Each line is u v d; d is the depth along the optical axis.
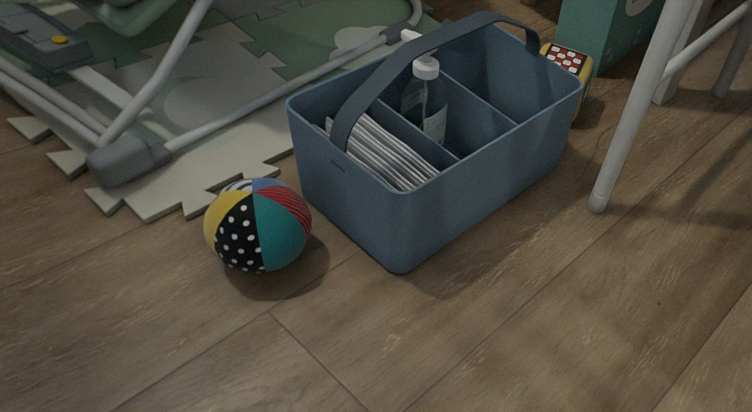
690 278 0.865
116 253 0.725
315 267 0.763
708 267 0.885
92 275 0.701
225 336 0.683
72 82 0.877
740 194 1.005
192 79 0.926
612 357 0.757
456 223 0.801
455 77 0.960
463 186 0.755
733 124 1.130
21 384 0.617
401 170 0.756
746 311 0.845
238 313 0.704
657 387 0.742
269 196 0.690
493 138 0.871
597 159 0.996
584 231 0.886
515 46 0.917
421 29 1.125
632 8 1.114
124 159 0.751
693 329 0.808
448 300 0.767
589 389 0.723
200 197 0.788
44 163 0.790
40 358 0.634
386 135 0.782
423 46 0.705
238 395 0.644
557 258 0.843
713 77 1.223
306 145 0.739
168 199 0.776
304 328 0.707
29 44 0.798
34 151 0.800
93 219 0.749
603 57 1.124
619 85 1.146
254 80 0.951
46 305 0.670
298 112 0.757
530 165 0.876
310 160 0.753
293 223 0.700
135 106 0.772
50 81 0.870
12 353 0.634
